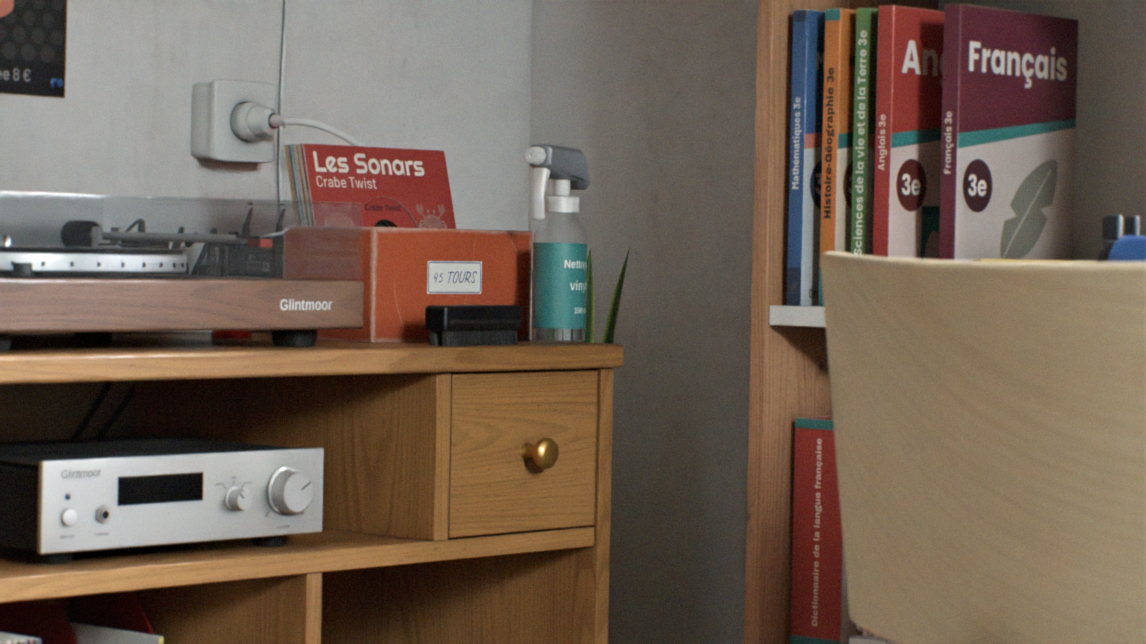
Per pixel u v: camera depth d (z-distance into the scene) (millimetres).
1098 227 2800
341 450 2672
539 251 2733
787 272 2732
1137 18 2770
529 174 3333
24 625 2575
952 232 2623
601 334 3262
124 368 2310
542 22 3319
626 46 3236
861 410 1664
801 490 2748
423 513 2603
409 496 2614
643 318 3221
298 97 3065
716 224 3152
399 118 3177
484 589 2854
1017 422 1503
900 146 2664
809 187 2726
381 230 2659
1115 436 1444
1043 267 1473
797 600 2752
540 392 2692
